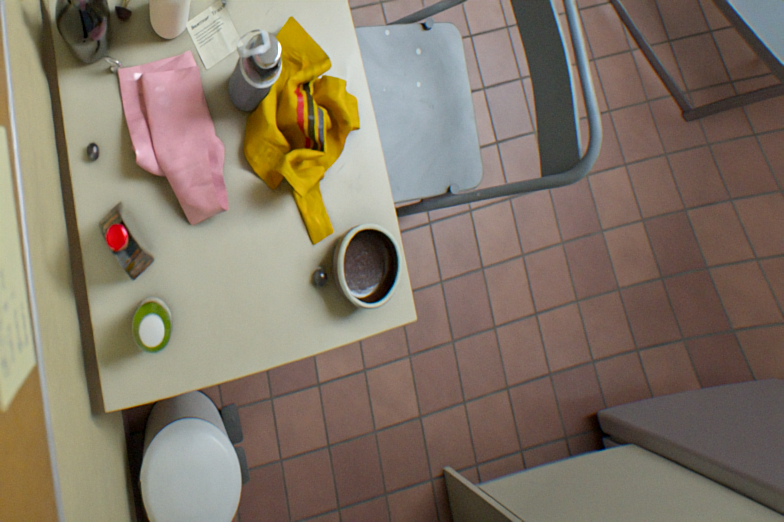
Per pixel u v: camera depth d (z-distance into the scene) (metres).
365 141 1.023
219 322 0.968
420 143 1.303
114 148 1.031
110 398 0.947
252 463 1.584
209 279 0.983
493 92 1.783
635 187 1.708
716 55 1.790
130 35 1.072
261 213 1.003
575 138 1.018
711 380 1.592
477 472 1.557
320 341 0.956
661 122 1.748
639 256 1.665
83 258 0.995
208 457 1.246
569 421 1.576
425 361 1.625
